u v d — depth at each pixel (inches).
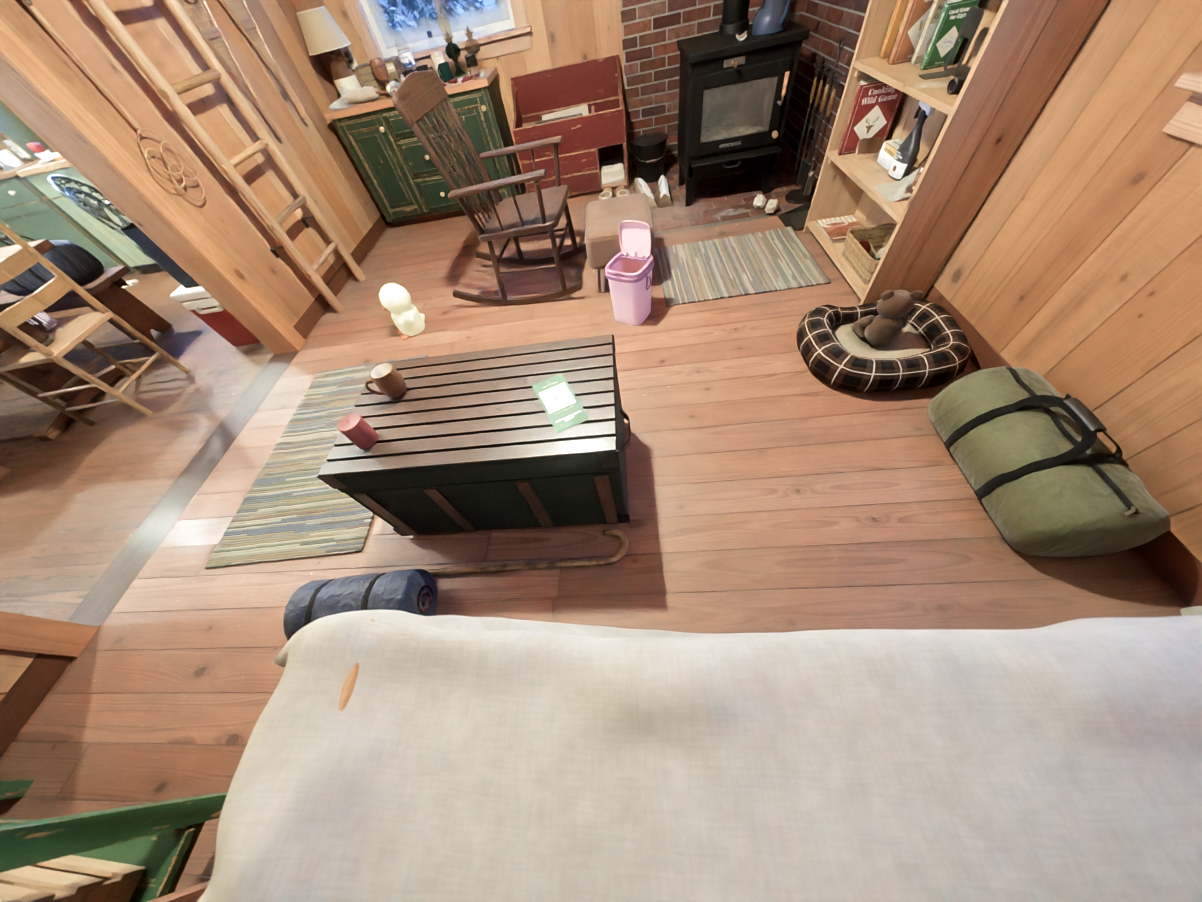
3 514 75.67
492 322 89.43
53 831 26.73
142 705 49.22
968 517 47.29
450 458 41.65
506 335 85.44
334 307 102.11
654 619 45.90
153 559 63.12
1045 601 40.99
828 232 84.27
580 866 19.00
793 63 84.56
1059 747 18.85
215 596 57.15
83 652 55.00
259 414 82.19
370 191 128.72
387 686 24.68
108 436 85.97
